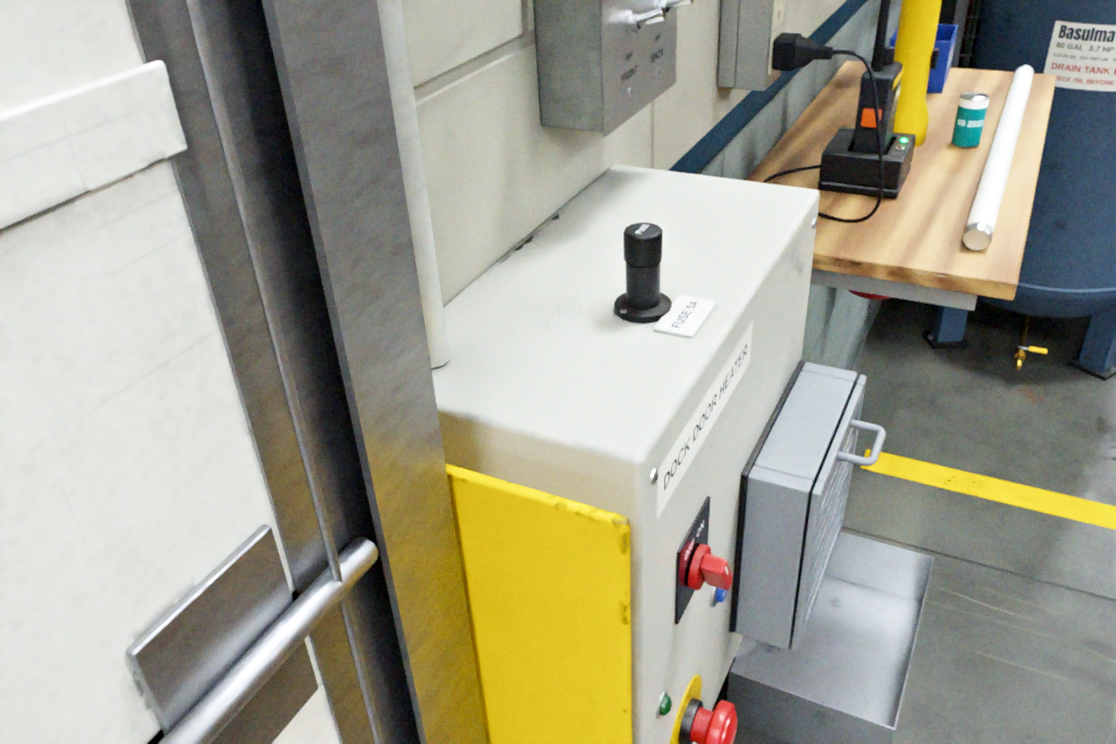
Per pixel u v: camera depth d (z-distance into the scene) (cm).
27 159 20.9
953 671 161.5
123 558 26.2
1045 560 182.4
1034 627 168.7
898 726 152.9
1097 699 155.3
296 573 33.4
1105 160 199.8
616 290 53.0
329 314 30.4
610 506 42.1
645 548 43.3
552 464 42.4
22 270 21.7
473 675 45.8
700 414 47.1
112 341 24.4
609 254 57.0
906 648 166.0
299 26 26.0
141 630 27.4
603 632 40.6
